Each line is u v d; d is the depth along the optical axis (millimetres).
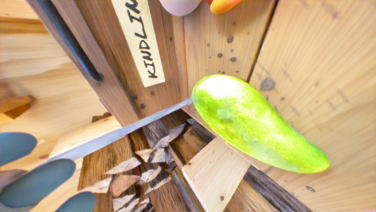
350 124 66
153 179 427
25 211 60
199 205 273
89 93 448
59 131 439
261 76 96
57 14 72
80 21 100
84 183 212
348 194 81
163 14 158
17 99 259
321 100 72
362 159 68
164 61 194
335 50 59
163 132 319
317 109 75
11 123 347
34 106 363
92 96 460
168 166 484
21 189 61
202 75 165
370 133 62
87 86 433
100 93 137
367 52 52
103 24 121
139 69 170
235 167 177
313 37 64
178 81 240
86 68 94
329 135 76
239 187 187
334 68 62
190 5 110
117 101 155
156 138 304
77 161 482
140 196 415
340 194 85
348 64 58
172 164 463
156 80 200
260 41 87
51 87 369
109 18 122
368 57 53
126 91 173
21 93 333
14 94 326
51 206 558
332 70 63
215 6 81
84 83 423
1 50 281
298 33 68
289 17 68
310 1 59
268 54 85
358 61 55
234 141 95
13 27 278
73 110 438
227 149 208
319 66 67
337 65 61
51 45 330
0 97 312
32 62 321
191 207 278
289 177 116
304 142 73
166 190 332
